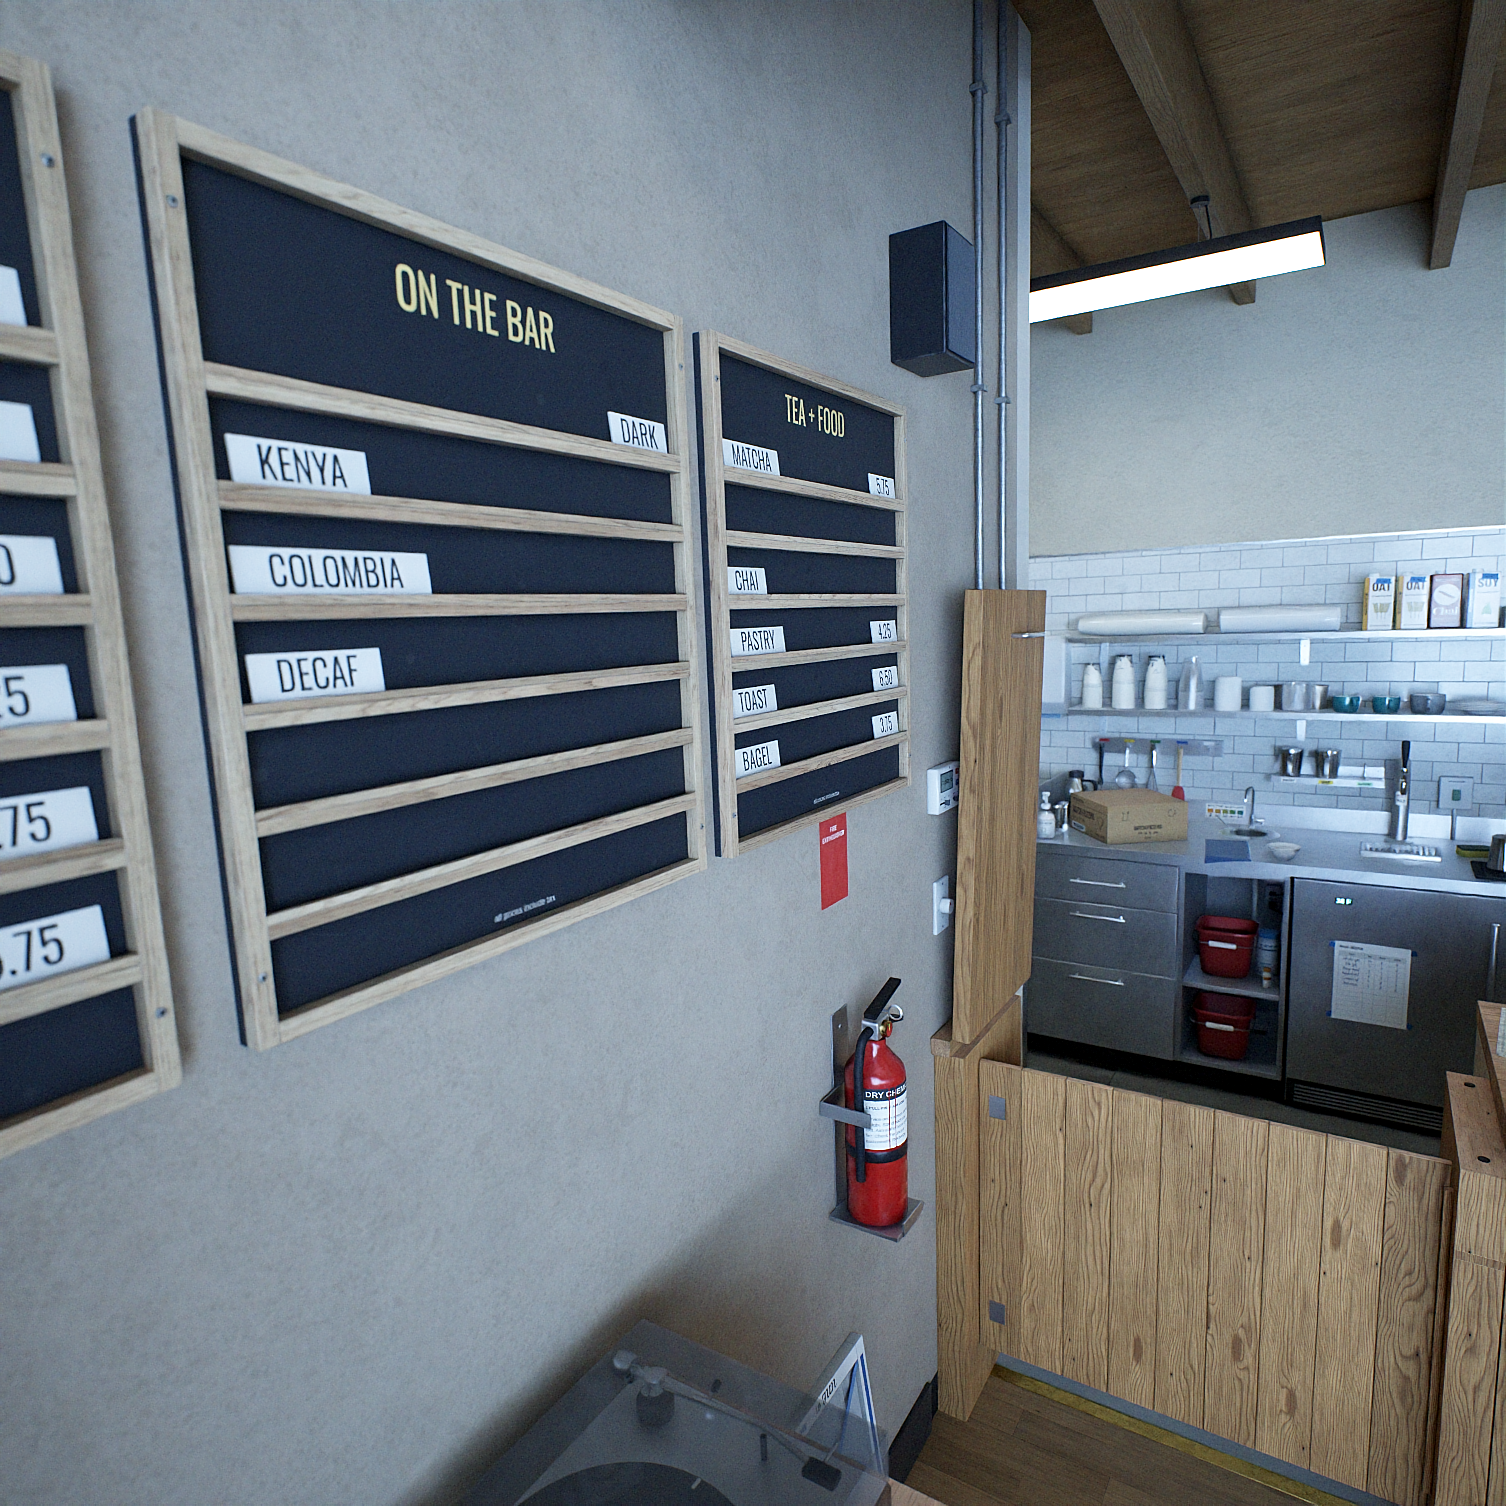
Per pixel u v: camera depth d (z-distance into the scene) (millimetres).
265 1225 821
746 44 1336
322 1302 871
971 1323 2205
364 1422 915
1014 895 2236
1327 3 2267
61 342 638
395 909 902
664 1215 1305
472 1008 1003
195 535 721
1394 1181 1744
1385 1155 1746
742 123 1337
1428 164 3140
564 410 1057
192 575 731
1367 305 3555
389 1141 924
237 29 754
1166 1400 2031
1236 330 3788
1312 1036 3415
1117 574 4152
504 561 995
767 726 1412
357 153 846
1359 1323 1809
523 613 996
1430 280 3447
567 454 1051
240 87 758
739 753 1378
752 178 1364
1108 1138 2017
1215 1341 1958
